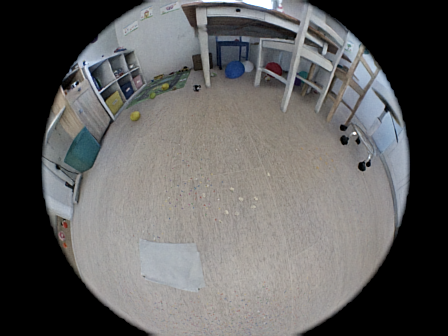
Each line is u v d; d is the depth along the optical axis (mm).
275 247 252
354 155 419
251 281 200
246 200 331
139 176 375
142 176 375
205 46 432
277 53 945
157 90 873
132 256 212
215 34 665
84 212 242
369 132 257
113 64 428
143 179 368
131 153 440
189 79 957
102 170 393
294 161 398
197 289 178
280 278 193
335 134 506
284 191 339
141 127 542
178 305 132
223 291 183
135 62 741
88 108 295
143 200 326
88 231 194
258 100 636
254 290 180
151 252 227
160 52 888
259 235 276
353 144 474
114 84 545
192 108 594
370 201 244
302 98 734
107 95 591
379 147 465
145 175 377
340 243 203
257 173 376
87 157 348
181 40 818
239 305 147
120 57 413
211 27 523
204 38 371
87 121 323
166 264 214
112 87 557
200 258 243
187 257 234
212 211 316
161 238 266
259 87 773
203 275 214
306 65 1032
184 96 700
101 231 227
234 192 345
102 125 513
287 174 370
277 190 343
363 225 196
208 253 252
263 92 716
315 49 807
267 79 862
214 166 392
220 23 394
